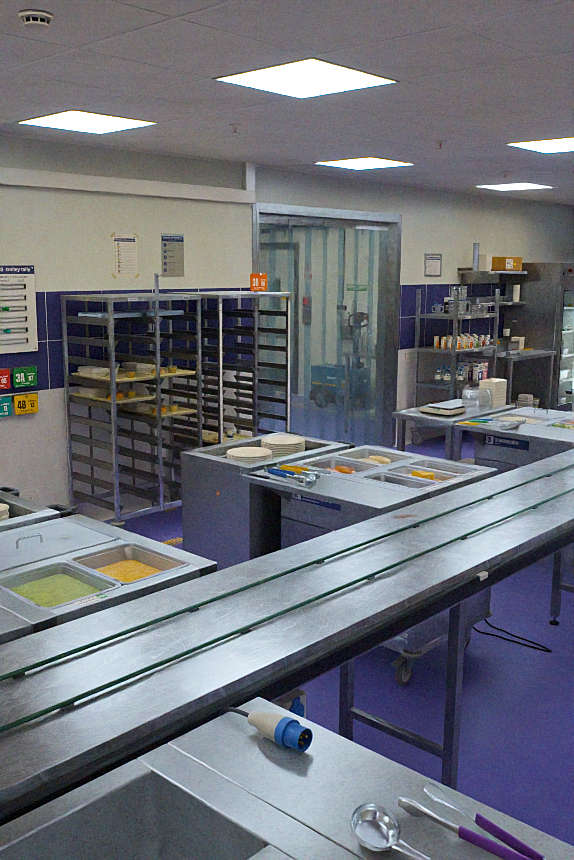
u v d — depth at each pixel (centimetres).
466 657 403.7
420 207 860.5
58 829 143.7
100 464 561.8
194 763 160.0
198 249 654.1
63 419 585.6
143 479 586.8
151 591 251.3
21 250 545.8
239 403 639.9
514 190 901.3
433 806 147.4
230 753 163.4
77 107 443.5
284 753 163.5
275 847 136.9
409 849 133.4
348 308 1133.4
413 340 881.9
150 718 175.9
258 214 694.3
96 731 170.7
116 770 157.5
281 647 209.5
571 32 296.2
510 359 895.6
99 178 575.4
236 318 684.9
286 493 399.3
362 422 1016.8
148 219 615.9
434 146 581.2
